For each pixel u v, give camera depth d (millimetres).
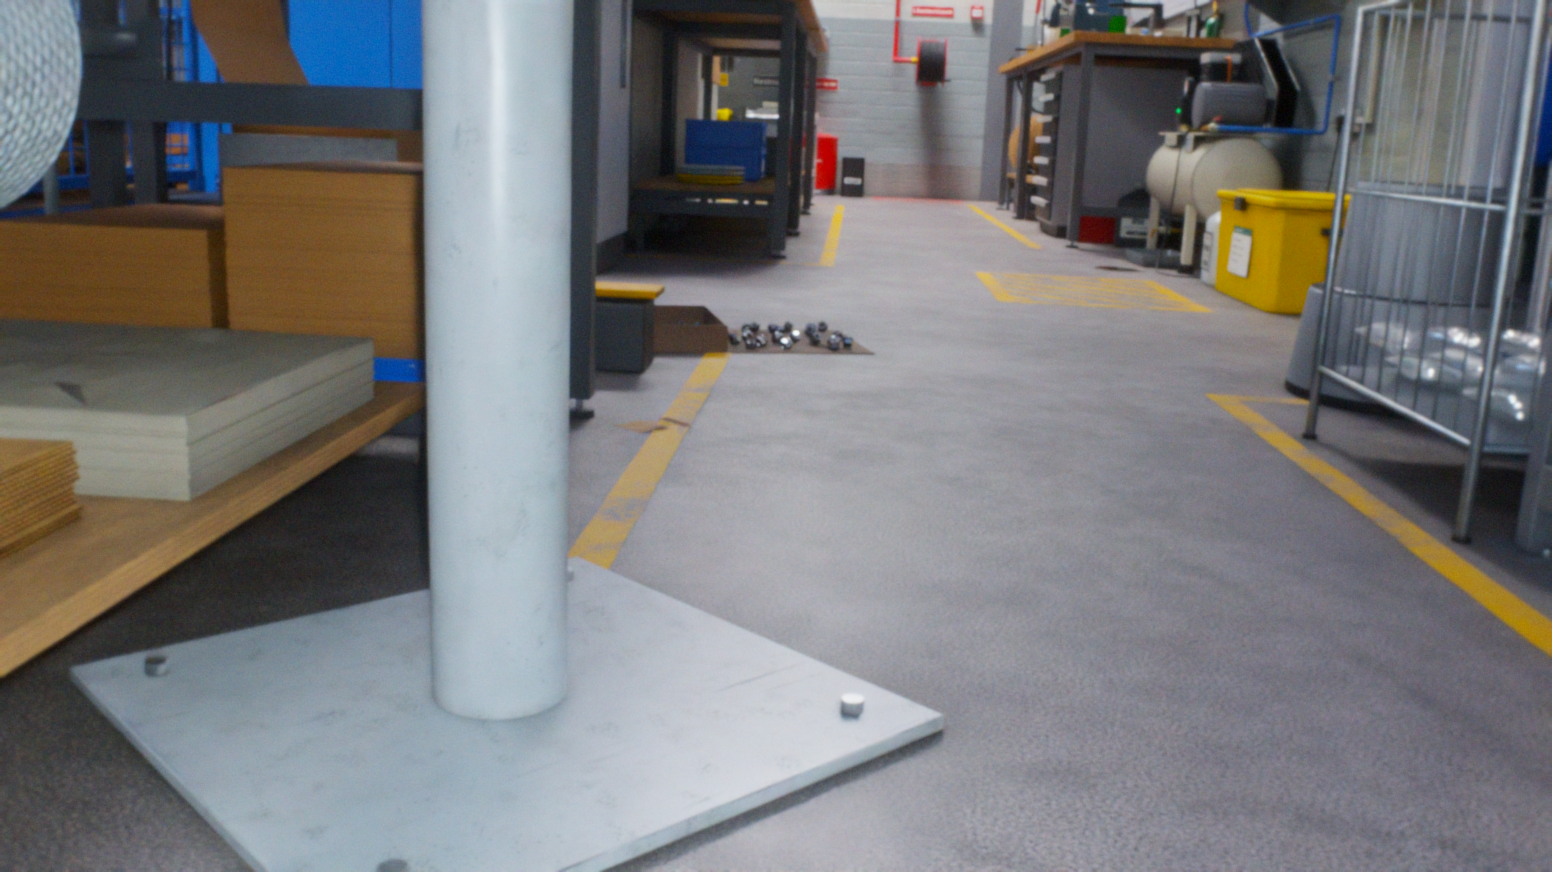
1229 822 897
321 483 1626
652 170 5727
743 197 4736
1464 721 1072
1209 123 4773
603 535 1467
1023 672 1140
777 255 4719
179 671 1031
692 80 6922
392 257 1497
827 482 1733
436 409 938
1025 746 1000
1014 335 3114
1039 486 1758
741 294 3662
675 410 2128
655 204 4706
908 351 2815
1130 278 4586
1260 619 1292
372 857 785
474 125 881
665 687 1045
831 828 870
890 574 1380
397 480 1654
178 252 1507
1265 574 1430
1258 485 1812
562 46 901
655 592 1257
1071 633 1235
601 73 3803
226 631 1151
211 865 792
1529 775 980
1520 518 1552
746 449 1893
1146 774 962
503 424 927
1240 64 5143
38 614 714
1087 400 2363
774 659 1110
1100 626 1256
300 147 2235
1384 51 4124
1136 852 854
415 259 1497
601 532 1477
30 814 837
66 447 865
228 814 824
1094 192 6328
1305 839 877
